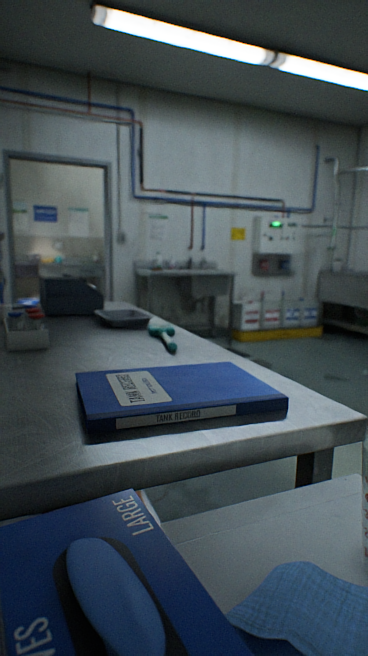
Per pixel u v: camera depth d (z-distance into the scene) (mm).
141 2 3014
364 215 5806
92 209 6456
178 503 1864
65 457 468
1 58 3967
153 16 3187
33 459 463
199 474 504
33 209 6119
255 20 3208
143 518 343
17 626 245
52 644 234
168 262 4919
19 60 4005
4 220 4212
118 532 325
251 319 5255
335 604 322
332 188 5797
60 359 874
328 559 392
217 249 5241
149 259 4901
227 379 701
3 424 551
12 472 435
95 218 6498
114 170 4562
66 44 3661
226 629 245
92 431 528
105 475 454
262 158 5273
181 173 4876
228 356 933
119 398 600
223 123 4979
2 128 4067
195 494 1935
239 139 5099
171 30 3233
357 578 370
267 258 5532
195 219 5049
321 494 495
